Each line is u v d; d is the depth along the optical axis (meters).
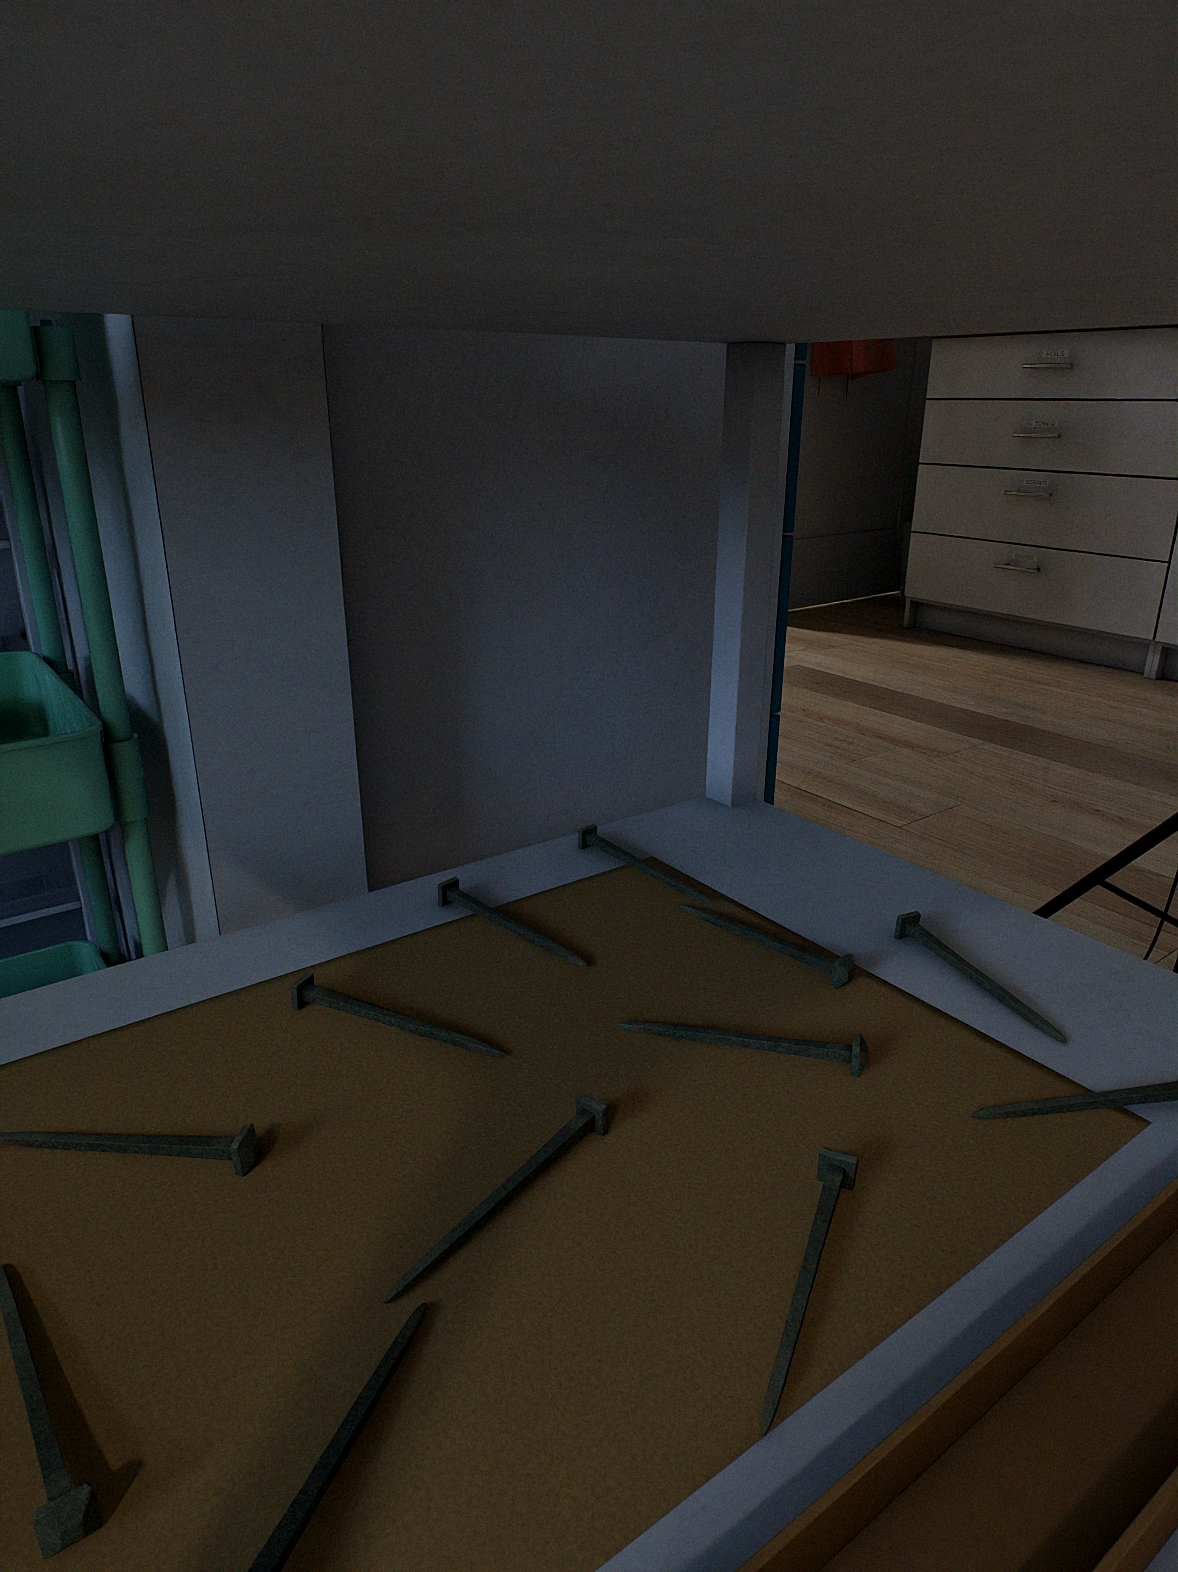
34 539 0.870
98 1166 0.500
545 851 0.858
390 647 0.824
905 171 0.219
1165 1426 0.369
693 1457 0.363
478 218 0.279
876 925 0.738
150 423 0.624
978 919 0.747
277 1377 0.392
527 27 0.136
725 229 0.295
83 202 0.255
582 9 0.130
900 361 3.477
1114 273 0.381
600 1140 0.521
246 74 0.156
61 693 0.815
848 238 0.309
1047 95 0.164
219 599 0.681
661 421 0.920
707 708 1.065
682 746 1.059
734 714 0.922
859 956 0.696
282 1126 0.529
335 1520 0.341
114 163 0.214
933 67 0.151
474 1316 0.419
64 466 0.663
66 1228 0.462
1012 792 1.874
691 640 1.022
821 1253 0.445
